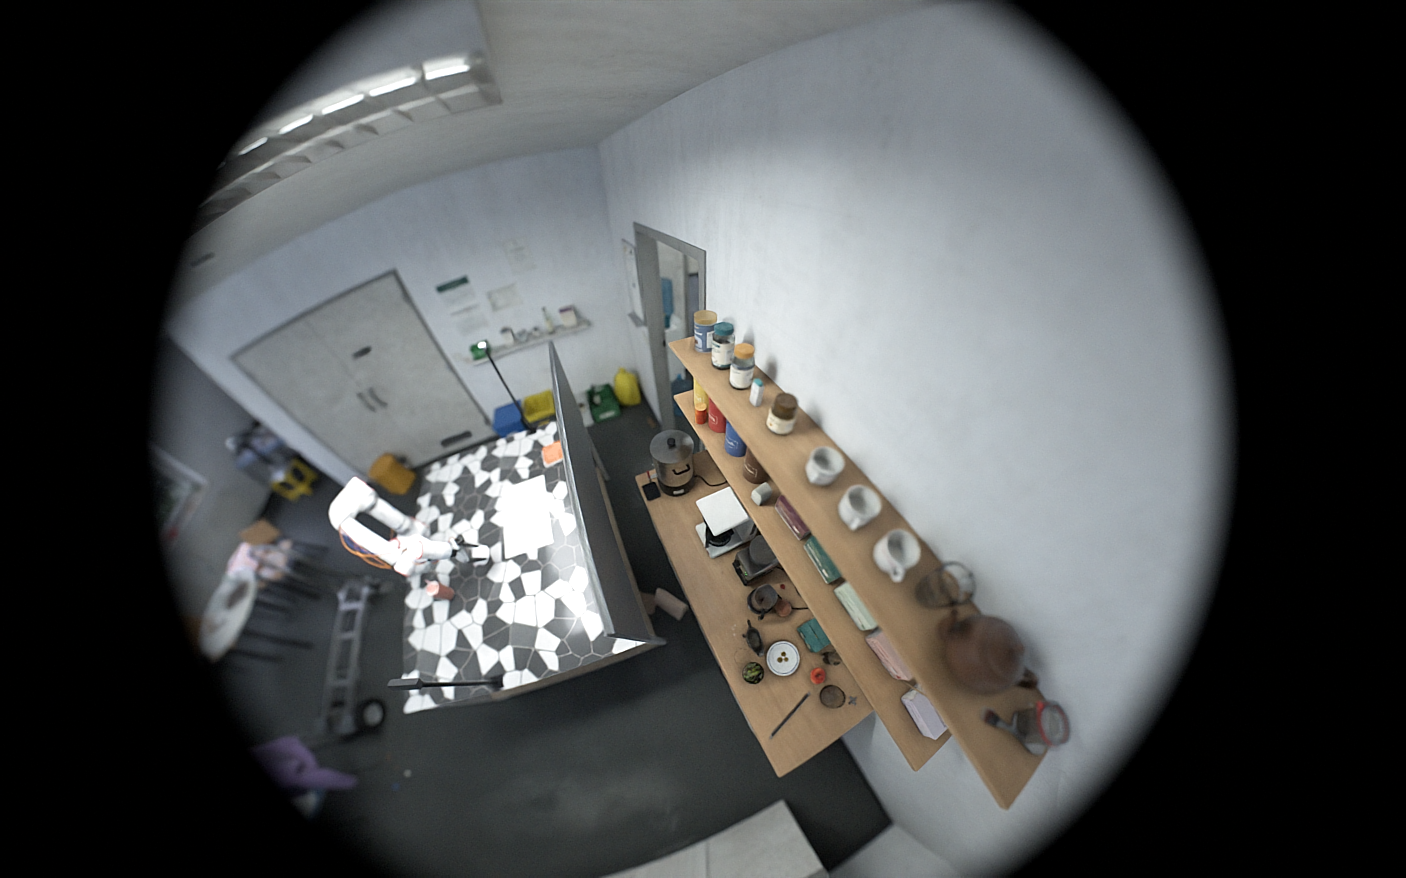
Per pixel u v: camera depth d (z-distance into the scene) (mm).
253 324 1119
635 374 3503
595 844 917
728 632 1121
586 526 851
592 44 311
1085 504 238
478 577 1252
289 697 1057
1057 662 272
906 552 509
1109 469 205
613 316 2845
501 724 1350
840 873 708
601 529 1106
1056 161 152
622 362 3298
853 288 516
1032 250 222
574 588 1248
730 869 659
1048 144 149
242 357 1161
